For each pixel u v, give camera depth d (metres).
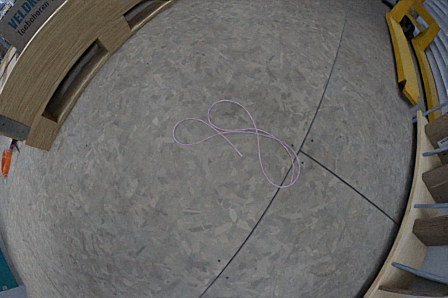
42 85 0.310
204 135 0.458
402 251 0.275
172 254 0.379
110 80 0.512
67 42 0.321
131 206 0.409
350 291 0.319
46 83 0.324
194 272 0.366
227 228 0.399
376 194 0.408
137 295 0.333
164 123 0.468
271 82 0.500
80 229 0.380
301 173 0.432
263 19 0.583
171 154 0.446
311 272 0.357
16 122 0.246
